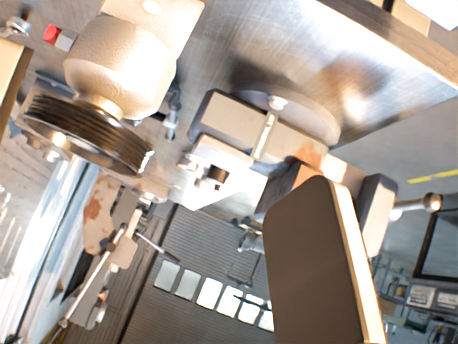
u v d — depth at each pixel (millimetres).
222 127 480
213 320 9708
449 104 1924
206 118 478
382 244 5597
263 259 10155
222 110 483
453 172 2602
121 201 2072
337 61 377
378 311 76
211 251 9916
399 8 359
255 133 488
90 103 332
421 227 4086
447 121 2075
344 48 353
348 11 316
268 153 488
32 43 651
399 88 373
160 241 9668
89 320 1951
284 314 87
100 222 1583
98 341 9148
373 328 72
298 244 90
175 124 701
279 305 89
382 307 6195
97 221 1581
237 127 484
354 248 81
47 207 2218
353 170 526
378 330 73
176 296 9614
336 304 76
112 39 315
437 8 259
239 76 489
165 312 9501
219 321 9734
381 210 494
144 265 9613
